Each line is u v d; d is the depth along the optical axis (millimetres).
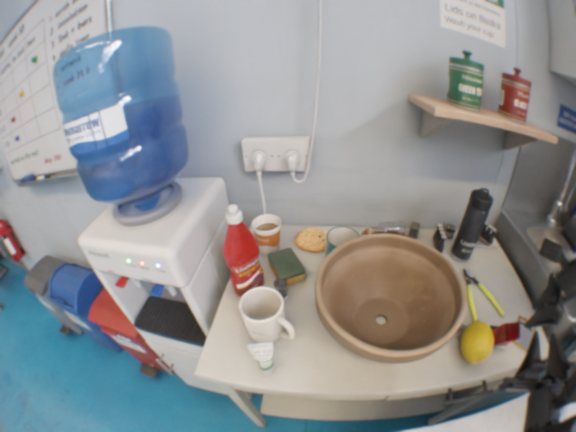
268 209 780
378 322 483
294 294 568
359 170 665
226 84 581
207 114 633
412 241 498
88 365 1008
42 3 367
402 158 624
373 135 604
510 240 577
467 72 361
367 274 536
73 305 860
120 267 483
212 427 834
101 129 335
